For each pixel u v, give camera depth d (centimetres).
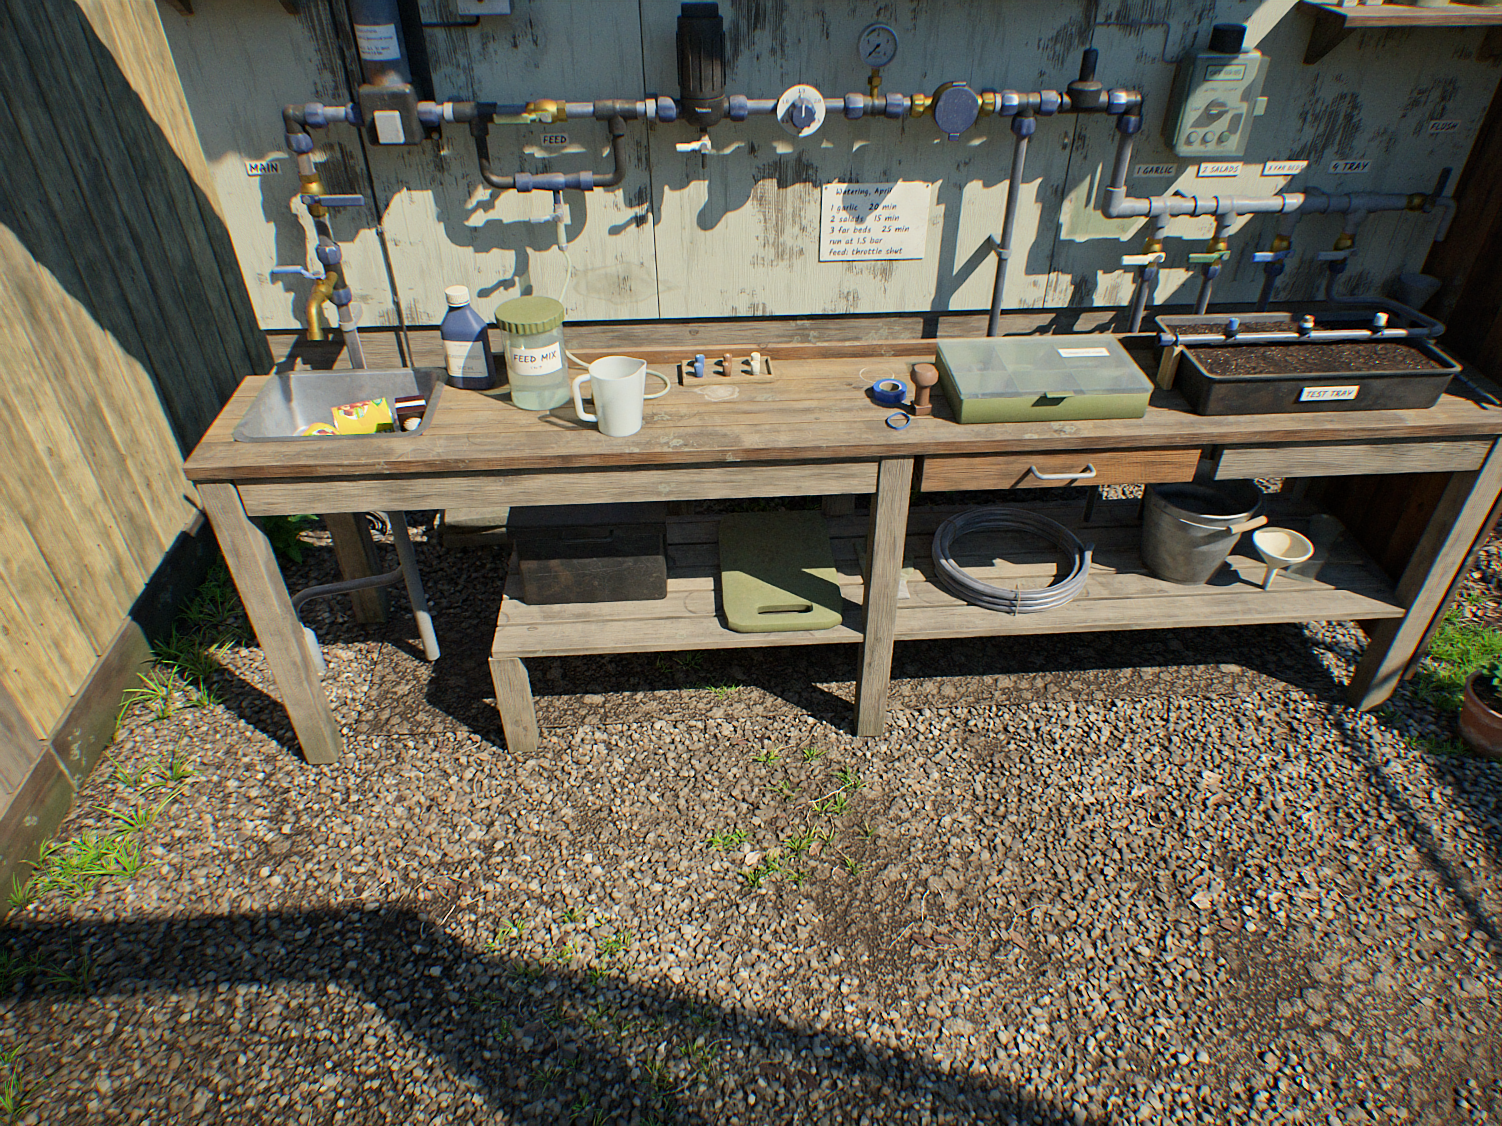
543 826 204.4
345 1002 175.9
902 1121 160.0
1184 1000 176.1
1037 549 228.4
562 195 191.0
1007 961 181.5
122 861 194.9
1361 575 221.0
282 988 176.9
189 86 175.5
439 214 191.6
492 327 207.4
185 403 261.7
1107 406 180.9
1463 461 189.1
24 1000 176.1
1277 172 197.3
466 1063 167.5
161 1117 160.8
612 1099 162.9
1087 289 209.9
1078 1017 173.5
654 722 227.0
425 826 204.1
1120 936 185.4
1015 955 182.4
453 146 184.4
